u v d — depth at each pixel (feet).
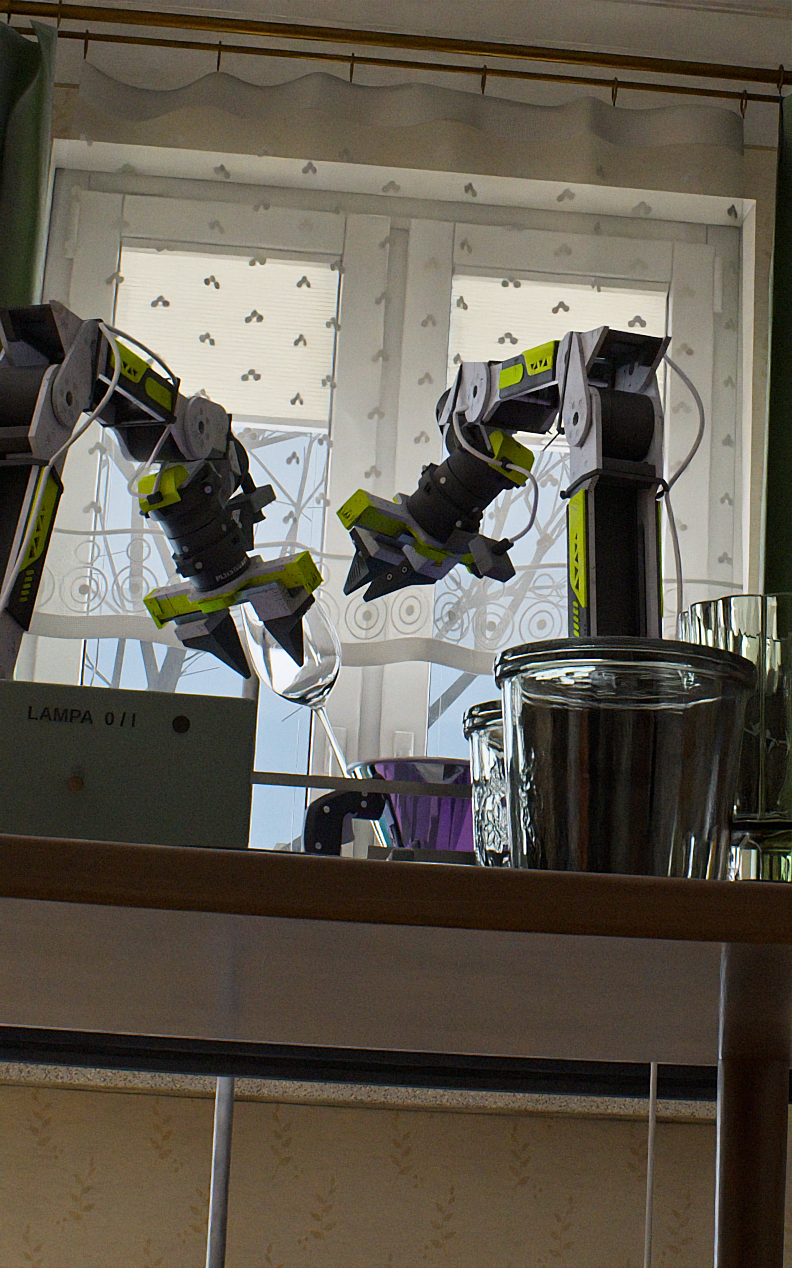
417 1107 12.952
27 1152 12.836
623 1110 12.892
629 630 7.457
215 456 8.435
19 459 7.333
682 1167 13.267
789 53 15.074
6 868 3.096
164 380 8.049
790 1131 13.394
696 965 3.427
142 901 3.110
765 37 15.041
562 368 7.721
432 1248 12.979
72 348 7.532
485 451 8.375
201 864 3.131
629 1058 4.818
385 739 14.014
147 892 3.112
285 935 3.295
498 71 14.506
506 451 8.351
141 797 3.922
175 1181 12.899
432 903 3.156
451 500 8.419
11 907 3.173
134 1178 12.874
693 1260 13.138
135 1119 12.959
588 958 3.394
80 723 3.941
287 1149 13.022
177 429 8.136
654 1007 3.944
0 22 13.856
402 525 8.440
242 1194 12.927
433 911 3.153
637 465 7.489
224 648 8.519
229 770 3.952
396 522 8.416
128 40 14.262
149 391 7.944
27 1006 4.386
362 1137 13.091
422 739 14.042
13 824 3.883
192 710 3.970
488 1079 9.649
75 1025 4.682
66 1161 12.851
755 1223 4.655
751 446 14.426
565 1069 9.695
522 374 7.994
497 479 8.389
